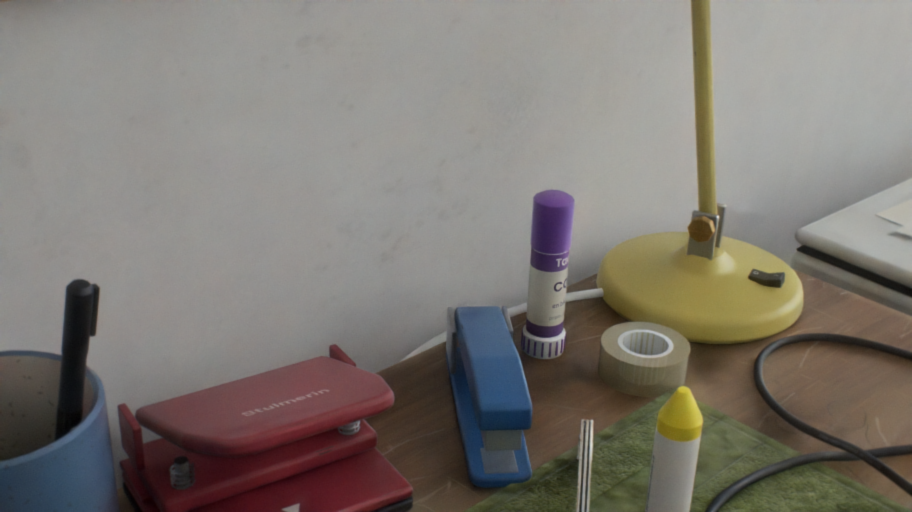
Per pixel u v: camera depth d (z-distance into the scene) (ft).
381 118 1.979
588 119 2.386
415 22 1.958
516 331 2.239
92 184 1.635
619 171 2.529
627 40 2.386
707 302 2.227
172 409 1.651
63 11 1.517
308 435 1.503
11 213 1.564
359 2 1.858
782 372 2.139
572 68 2.293
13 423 1.537
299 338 2.024
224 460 1.693
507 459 1.823
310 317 2.025
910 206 2.806
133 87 1.627
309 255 1.972
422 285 2.203
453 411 1.986
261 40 1.751
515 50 2.157
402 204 2.088
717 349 2.206
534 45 2.190
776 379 2.117
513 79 2.181
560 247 2.054
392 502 1.715
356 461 1.776
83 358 1.350
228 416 1.569
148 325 1.787
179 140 1.711
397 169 2.049
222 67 1.719
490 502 1.745
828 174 3.246
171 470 1.619
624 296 2.266
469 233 2.247
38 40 1.507
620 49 2.380
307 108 1.859
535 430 1.944
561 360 2.149
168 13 1.625
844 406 2.044
